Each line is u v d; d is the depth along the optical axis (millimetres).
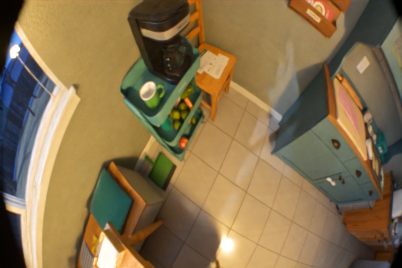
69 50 243
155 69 619
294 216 1046
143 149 1145
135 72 616
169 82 612
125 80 571
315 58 643
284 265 875
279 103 1211
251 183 1165
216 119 1360
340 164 585
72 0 147
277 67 941
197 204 1099
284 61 856
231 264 919
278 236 991
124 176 728
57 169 309
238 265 914
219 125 1340
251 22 794
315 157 768
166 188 1130
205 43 1105
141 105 595
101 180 608
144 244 943
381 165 344
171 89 625
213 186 1153
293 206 1081
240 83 1373
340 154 542
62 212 338
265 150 1268
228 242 991
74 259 390
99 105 525
